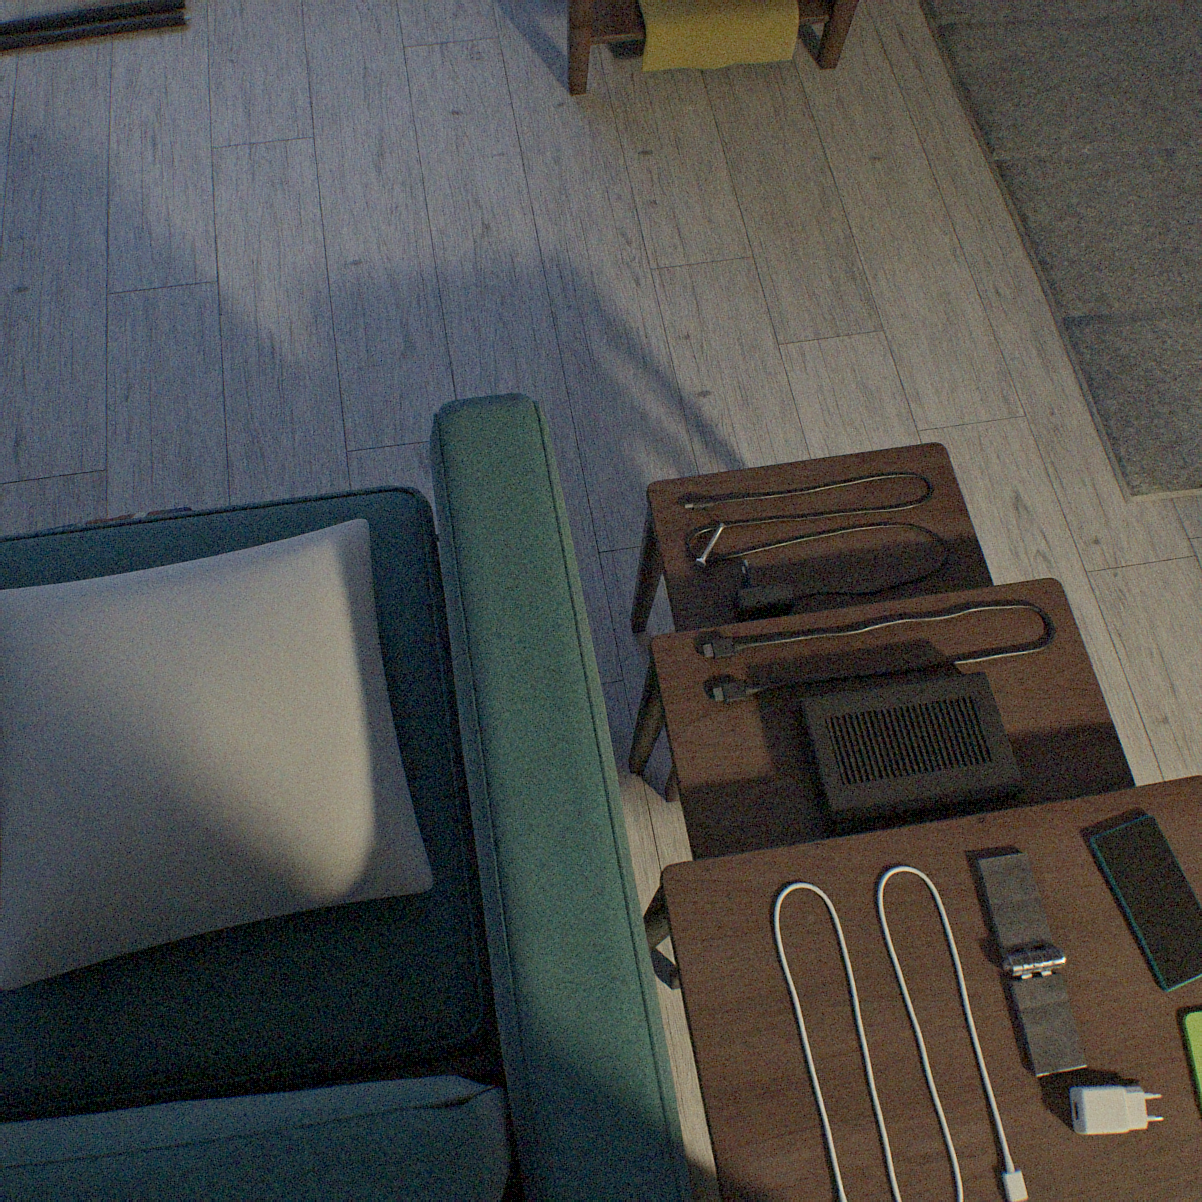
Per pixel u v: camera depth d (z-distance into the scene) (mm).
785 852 1065
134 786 1065
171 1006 1107
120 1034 1095
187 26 2253
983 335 2001
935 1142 968
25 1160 692
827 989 1017
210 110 2161
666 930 1241
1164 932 1037
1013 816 1086
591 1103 919
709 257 2054
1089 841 1075
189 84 2188
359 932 1142
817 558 1325
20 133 2127
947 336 1998
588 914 978
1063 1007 1008
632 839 1619
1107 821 1087
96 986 1109
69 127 2135
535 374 1940
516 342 1966
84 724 1094
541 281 2021
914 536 1341
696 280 2033
